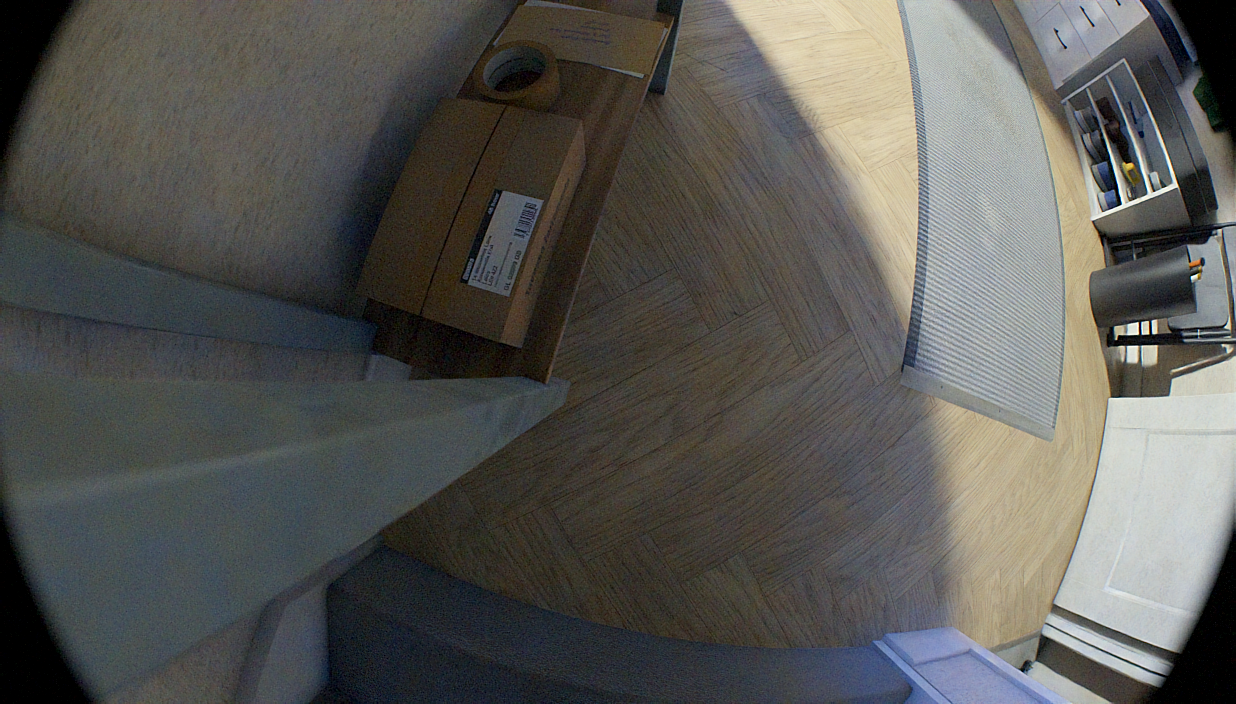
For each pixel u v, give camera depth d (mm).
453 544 578
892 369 622
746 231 635
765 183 644
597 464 597
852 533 594
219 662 170
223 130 166
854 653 537
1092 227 693
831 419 611
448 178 339
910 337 623
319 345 310
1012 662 548
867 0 716
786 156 651
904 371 615
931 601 579
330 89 260
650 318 618
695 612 577
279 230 269
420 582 507
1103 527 483
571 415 603
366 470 84
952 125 675
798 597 581
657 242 629
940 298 631
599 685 403
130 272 97
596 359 611
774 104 662
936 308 629
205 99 136
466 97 436
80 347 76
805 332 623
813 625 575
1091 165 664
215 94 143
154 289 119
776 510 596
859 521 596
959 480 605
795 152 653
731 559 587
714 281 626
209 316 172
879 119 670
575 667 432
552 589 576
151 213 125
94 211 72
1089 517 568
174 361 174
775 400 612
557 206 371
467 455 171
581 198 426
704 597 580
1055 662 433
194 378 199
